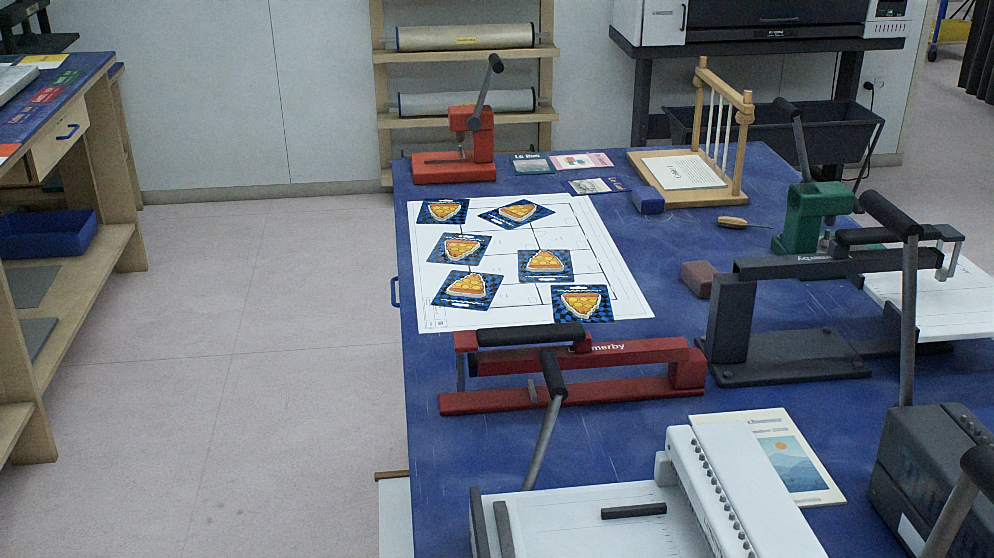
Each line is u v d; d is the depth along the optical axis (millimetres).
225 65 4125
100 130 3465
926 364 1478
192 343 3255
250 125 4267
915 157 4938
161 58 4074
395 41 4049
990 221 4182
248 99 4209
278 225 4165
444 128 4398
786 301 1666
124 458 2683
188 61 4095
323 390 2992
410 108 4158
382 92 4242
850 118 4121
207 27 4038
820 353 1486
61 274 3256
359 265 3801
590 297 1666
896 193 4484
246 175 4376
